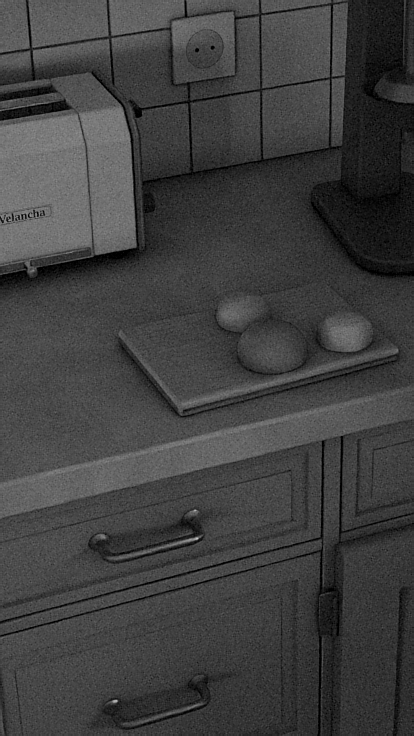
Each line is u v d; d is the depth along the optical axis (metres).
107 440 1.485
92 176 1.736
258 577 1.661
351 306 1.674
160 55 1.927
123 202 1.766
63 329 1.675
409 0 1.681
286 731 1.796
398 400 1.554
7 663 1.595
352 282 1.750
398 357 1.604
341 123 2.070
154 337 1.622
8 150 1.691
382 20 1.780
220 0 1.921
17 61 1.863
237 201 1.946
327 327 1.586
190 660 1.683
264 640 1.709
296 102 2.030
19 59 1.863
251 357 1.550
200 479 1.573
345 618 1.707
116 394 1.557
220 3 1.923
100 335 1.661
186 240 1.854
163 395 1.543
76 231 1.762
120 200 1.764
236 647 1.699
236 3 1.931
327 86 2.035
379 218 1.841
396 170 1.880
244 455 1.515
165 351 1.596
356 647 1.735
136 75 1.928
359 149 1.854
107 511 1.547
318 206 1.894
